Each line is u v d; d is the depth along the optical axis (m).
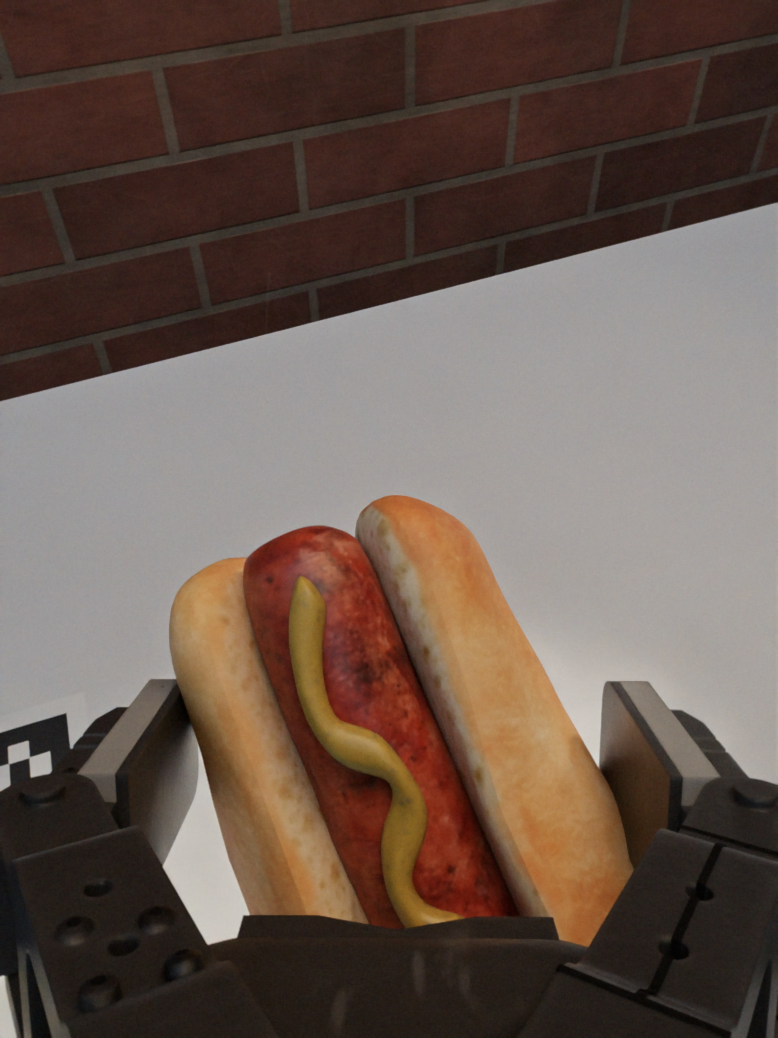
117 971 0.068
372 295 0.901
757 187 1.012
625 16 0.797
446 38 0.744
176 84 0.685
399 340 0.595
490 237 0.909
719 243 0.672
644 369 0.570
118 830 0.089
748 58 0.882
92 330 0.803
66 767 0.123
